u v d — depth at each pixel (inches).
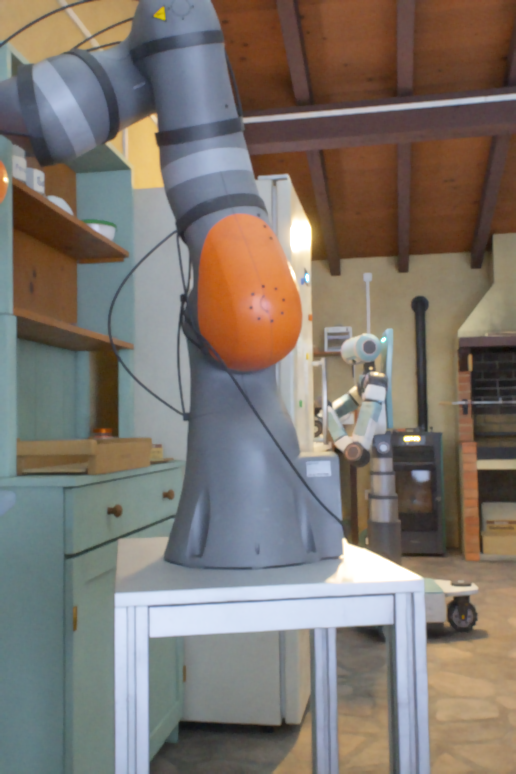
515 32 158.28
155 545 51.73
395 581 38.80
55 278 96.88
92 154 97.23
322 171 203.63
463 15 158.27
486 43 165.64
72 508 67.00
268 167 212.25
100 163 100.51
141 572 42.00
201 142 44.90
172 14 43.02
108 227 97.11
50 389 94.32
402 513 235.31
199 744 98.41
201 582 38.98
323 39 165.49
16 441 71.53
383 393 143.01
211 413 45.77
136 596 36.80
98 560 72.31
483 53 168.51
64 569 66.96
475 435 250.20
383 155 205.55
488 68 172.95
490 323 233.52
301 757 94.09
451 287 257.92
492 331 231.80
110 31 120.01
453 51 168.09
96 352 110.84
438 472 235.03
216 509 43.69
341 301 263.88
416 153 204.36
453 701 112.41
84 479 68.57
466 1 154.77
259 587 37.74
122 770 36.32
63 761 66.07
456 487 254.81
